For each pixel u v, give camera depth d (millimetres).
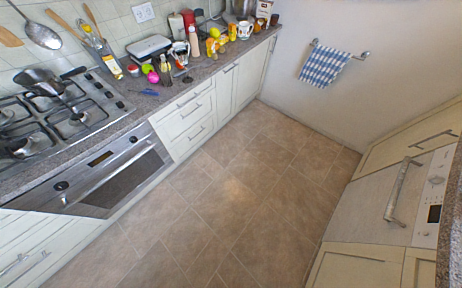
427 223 692
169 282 1178
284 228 1352
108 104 901
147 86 999
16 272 935
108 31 1054
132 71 1008
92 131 796
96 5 966
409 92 1232
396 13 1063
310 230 1347
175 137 1263
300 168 1652
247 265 1222
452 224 586
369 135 1576
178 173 1630
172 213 1420
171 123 1121
